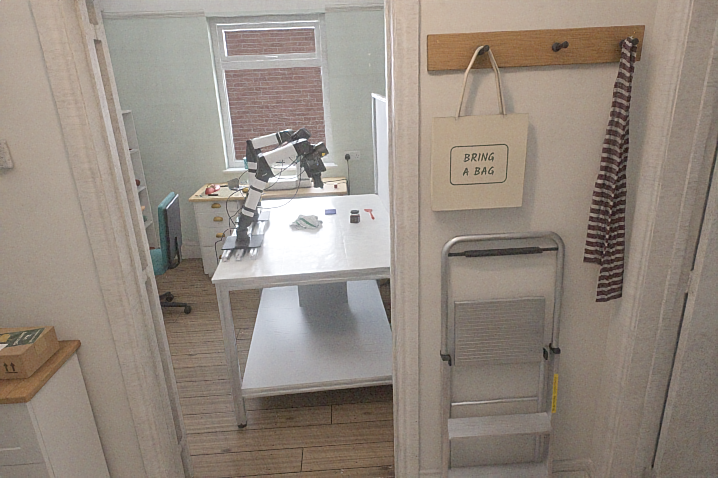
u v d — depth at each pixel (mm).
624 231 1565
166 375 1973
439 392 1836
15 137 1450
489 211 1605
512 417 1813
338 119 4405
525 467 1874
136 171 4424
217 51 4255
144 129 4347
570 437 1941
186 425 2504
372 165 4562
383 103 2901
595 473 1914
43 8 1325
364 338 2786
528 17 1412
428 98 1473
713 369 1620
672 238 1501
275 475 2174
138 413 1776
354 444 2330
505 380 1834
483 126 1459
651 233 1498
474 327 1711
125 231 1635
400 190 1554
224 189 4239
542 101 1494
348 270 2227
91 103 1465
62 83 1390
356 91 4332
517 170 1508
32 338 1526
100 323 1667
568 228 1640
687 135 1395
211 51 4198
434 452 1931
